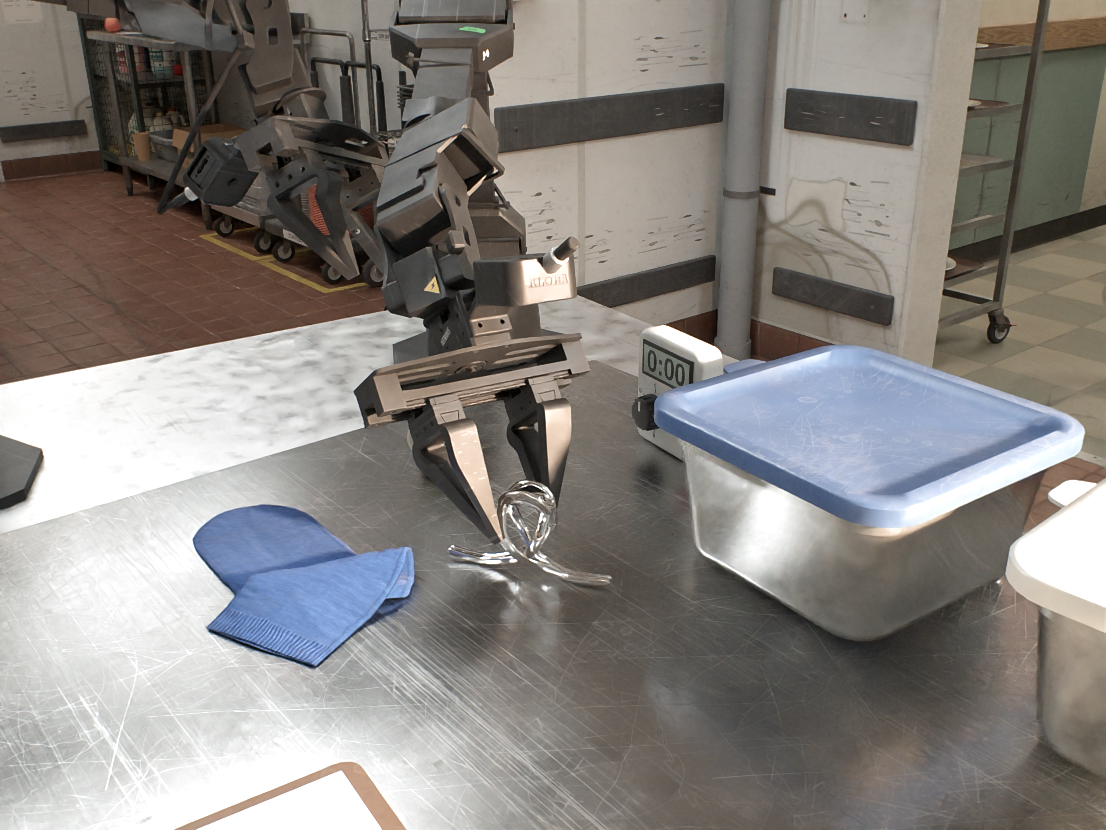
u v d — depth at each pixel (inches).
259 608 24.74
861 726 21.27
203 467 38.73
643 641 23.97
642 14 123.57
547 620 24.77
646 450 33.19
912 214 120.36
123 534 28.68
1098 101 195.52
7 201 243.07
